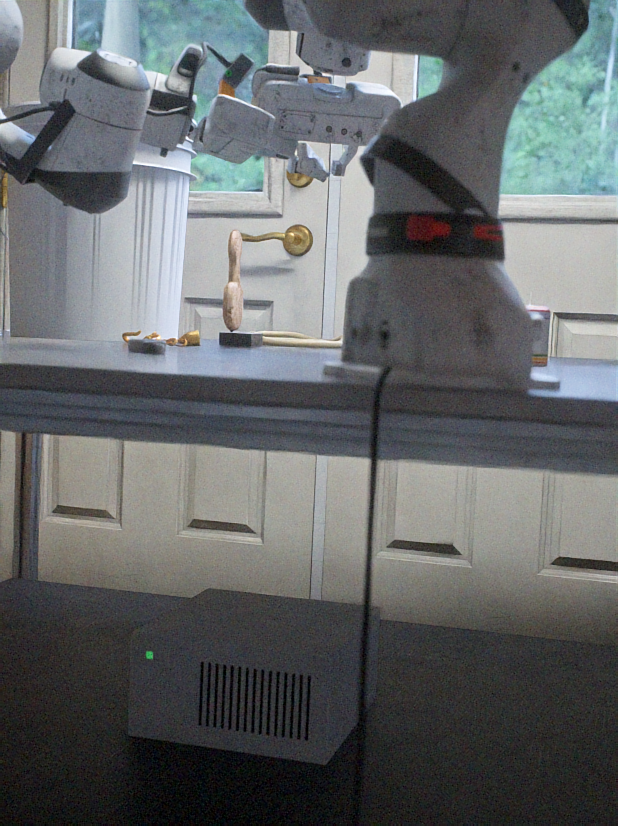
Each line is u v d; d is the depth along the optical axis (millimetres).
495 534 2418
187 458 2633
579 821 1347
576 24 1035
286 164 2510
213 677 1516
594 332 2339
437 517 2455
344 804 1365
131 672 1547
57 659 1877
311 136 1560
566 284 2345
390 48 1029
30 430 1012
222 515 2604
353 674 1596
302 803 1362
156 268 1873
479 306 950
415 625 2188
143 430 983
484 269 990
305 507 2542
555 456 893
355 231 2472
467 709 1722
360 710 893
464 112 1002
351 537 2514
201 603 1711
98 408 994
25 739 1525
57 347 1452
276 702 1494
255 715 1504
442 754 1537
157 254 1870
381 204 1036
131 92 1390
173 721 1535
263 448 956
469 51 1023
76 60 1445
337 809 1350
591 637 2371
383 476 2493
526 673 1915
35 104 1811
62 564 2733
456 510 2445
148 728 1545
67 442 2712
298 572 2555
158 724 1541
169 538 2645
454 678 1870
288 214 2515
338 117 1557
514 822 1336
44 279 1837
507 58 1008
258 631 1573
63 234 1819
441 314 943
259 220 2536
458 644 2071
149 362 1141
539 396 885
